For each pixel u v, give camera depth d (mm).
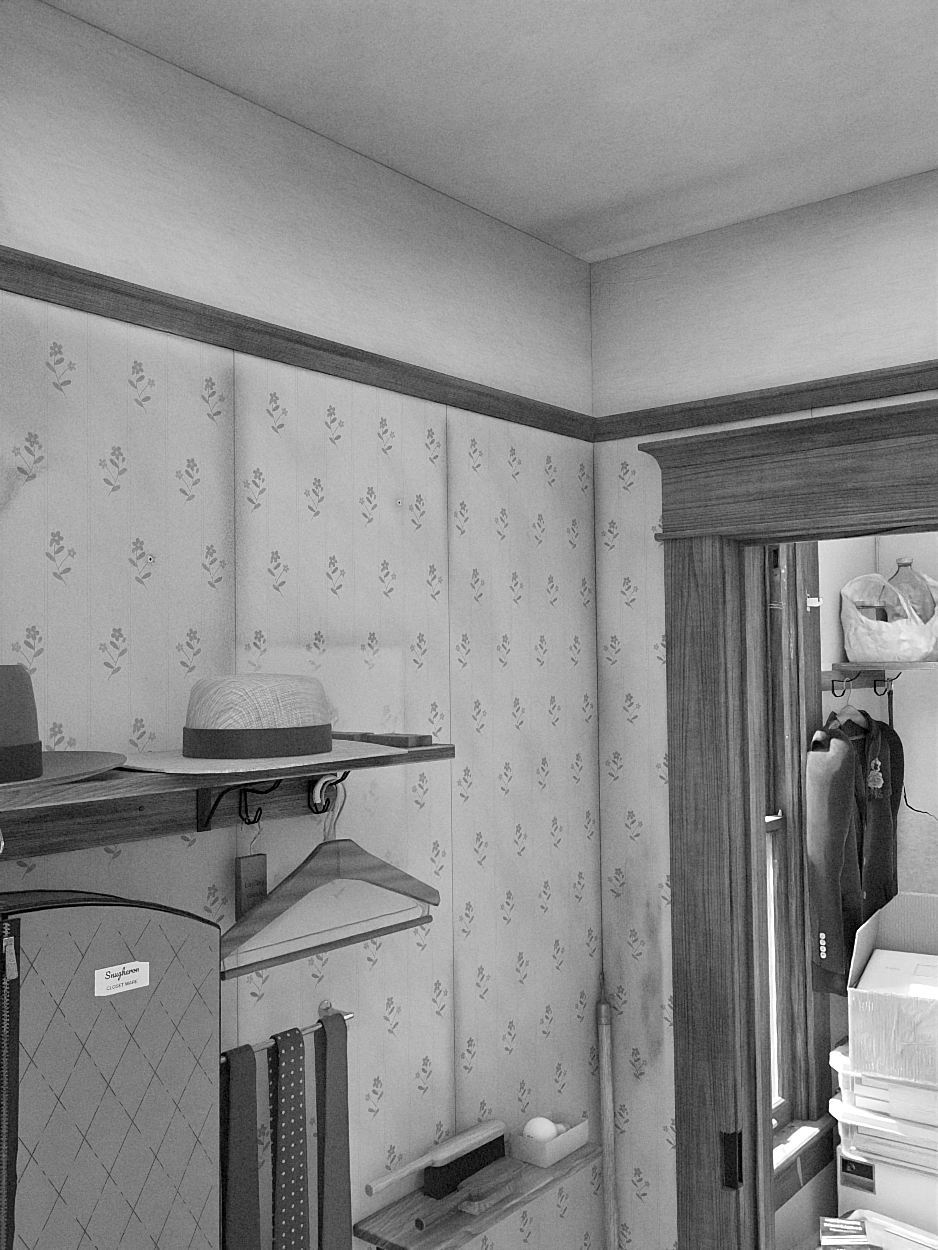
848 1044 2982
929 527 1930
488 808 1992
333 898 1696
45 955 1208
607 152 1804
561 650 2183
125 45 1464
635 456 2233
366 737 1599
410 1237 1660
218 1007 1381
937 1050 2700
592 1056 2218
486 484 2019
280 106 1641
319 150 1727
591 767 2251
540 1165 1886
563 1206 2126
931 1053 2706
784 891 3013
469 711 1960
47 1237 1189
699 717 2111
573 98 1630
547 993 2110
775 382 2052
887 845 3191
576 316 2264
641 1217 2189
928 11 1422
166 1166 1306
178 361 1511
